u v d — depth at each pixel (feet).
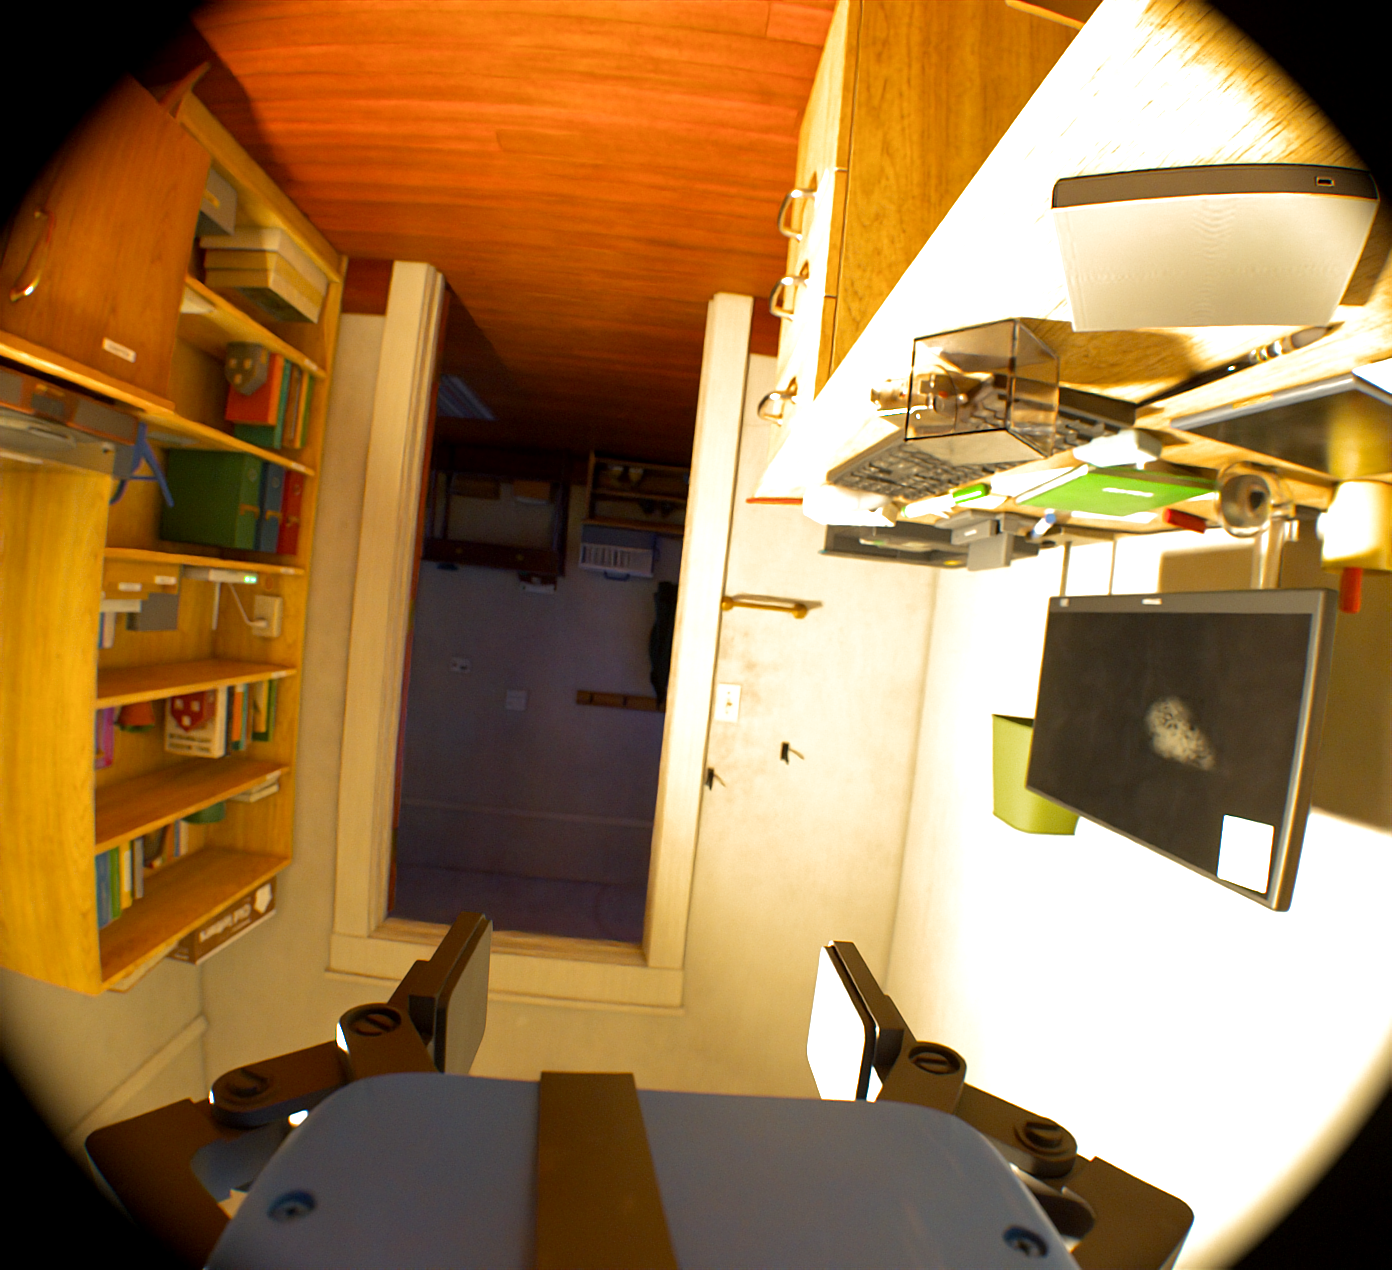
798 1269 0.213
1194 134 0.812
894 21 2.796
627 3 3.308
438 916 13.392
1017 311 1.430
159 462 5.526
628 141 4.536
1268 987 2.645
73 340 3.030
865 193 2.827
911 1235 0.234
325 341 6.539
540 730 15.800
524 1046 7.051
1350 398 1.457
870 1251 0.225
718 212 5.342
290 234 5.523
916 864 6.788
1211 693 2.321
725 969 7.120
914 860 6.851
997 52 2.825
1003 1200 0.260
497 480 14.929
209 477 5.497
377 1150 0.253
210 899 5.605
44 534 3.884
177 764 6.143
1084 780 3.029
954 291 1.386
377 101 4.187
